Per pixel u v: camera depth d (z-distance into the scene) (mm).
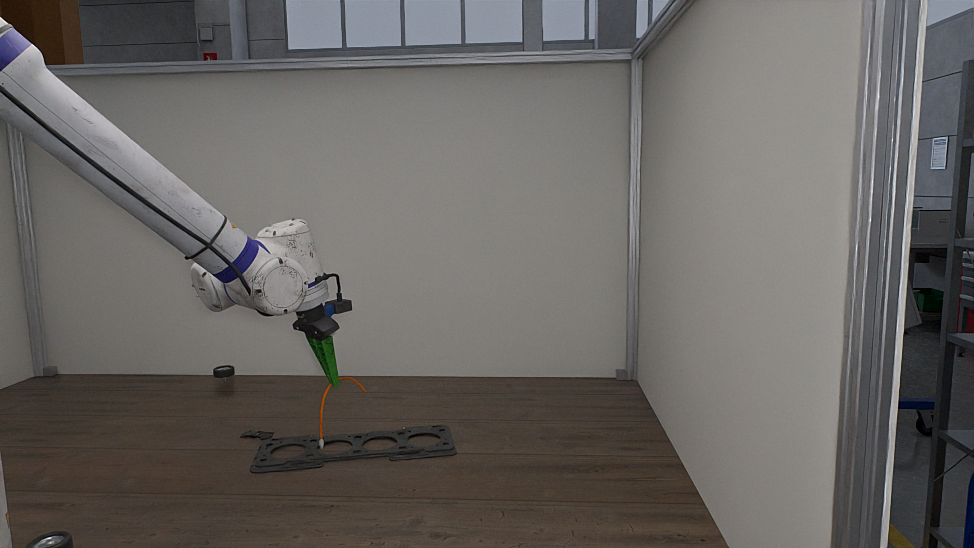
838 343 642
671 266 1397
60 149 842
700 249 1159
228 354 1960
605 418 1560
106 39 10036
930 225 5856
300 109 1844
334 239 1889
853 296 556
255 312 1936
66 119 829
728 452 1001
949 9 6510
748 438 909
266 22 9785
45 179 1924
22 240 1926
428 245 1872
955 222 2294
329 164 1860
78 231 1939
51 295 1972
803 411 725
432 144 1832
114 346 1981
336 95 1832
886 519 562
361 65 1786
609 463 1309
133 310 1961
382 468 1301
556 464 1308
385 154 1845
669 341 1421
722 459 1032
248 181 1883
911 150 519
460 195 1846
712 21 1075
